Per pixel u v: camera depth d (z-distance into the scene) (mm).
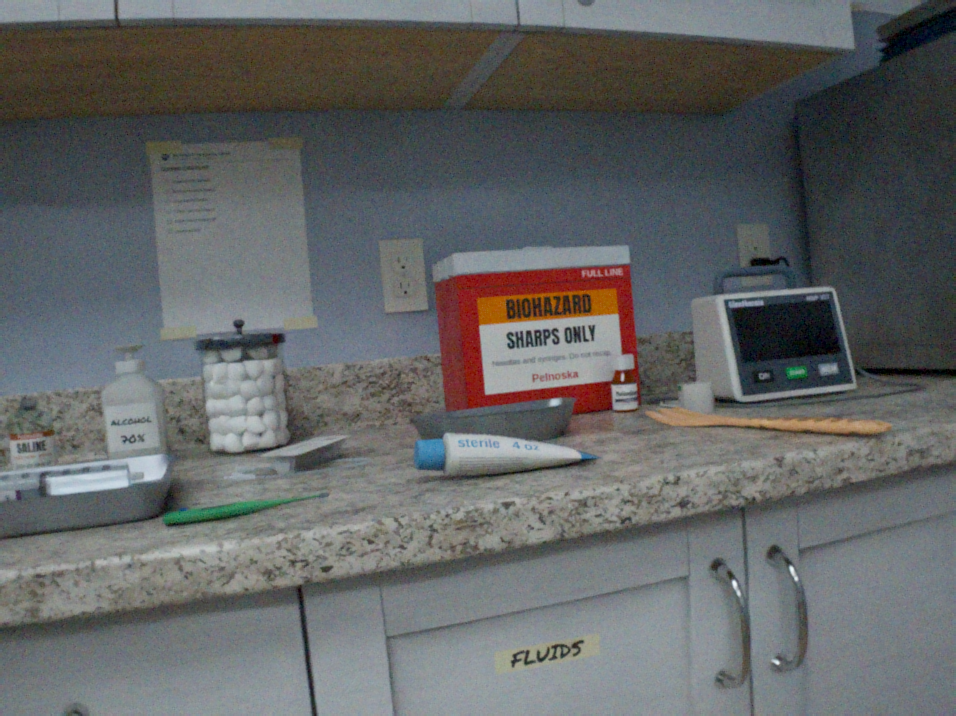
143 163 1056
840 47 1022
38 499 541
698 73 1098
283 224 1113
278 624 535
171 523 548
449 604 573
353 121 1145
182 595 483
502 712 595
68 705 491
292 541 504
